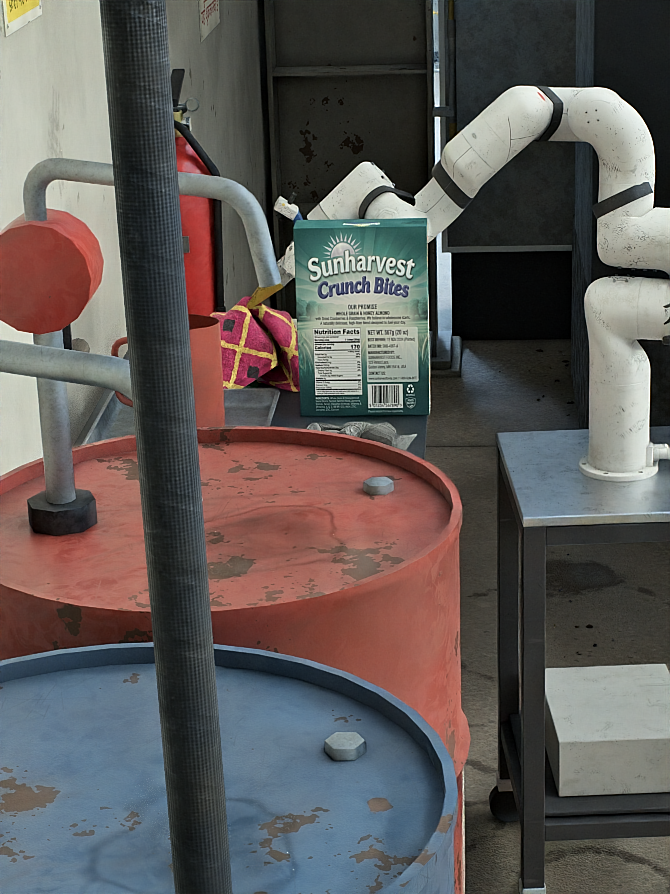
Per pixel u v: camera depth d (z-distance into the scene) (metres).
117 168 0.446
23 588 2.070
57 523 2.250
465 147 3.054
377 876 1.554
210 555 2.186
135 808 1.667
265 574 2.131
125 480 2.421
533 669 3.072
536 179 6.256
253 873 1.564
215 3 4.875
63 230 2.149
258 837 1.616
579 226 5.274
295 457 2.479
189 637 0.478
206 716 0.486
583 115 2.987
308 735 1.780
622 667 3.432
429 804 1.657
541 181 6.257
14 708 1.849
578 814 3.178
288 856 1.587
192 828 0.493
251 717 1.817
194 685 0.482
